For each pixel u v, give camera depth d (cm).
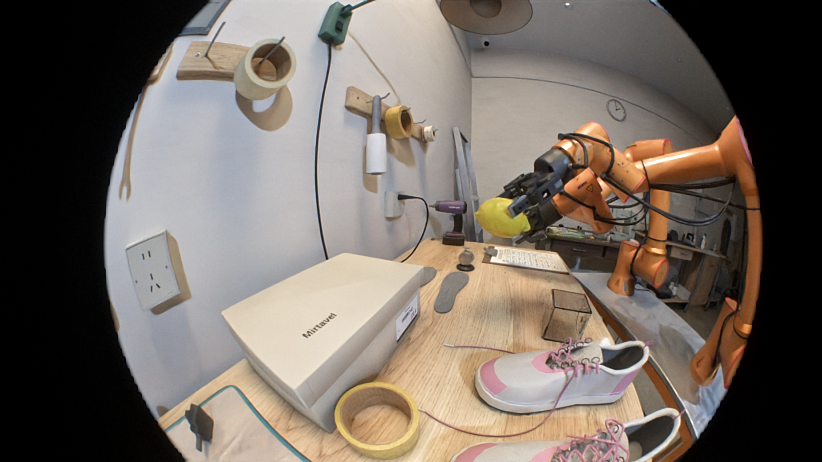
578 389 17.0
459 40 117.1
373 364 24.7
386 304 26.5
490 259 75.7
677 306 123.2
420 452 14.5
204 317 16.2
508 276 62.0
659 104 97.1
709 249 91.1
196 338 13.7
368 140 45.8
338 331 19.7
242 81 12.9
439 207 90.3
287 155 30.4
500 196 39.7
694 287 94.8
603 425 12.5
